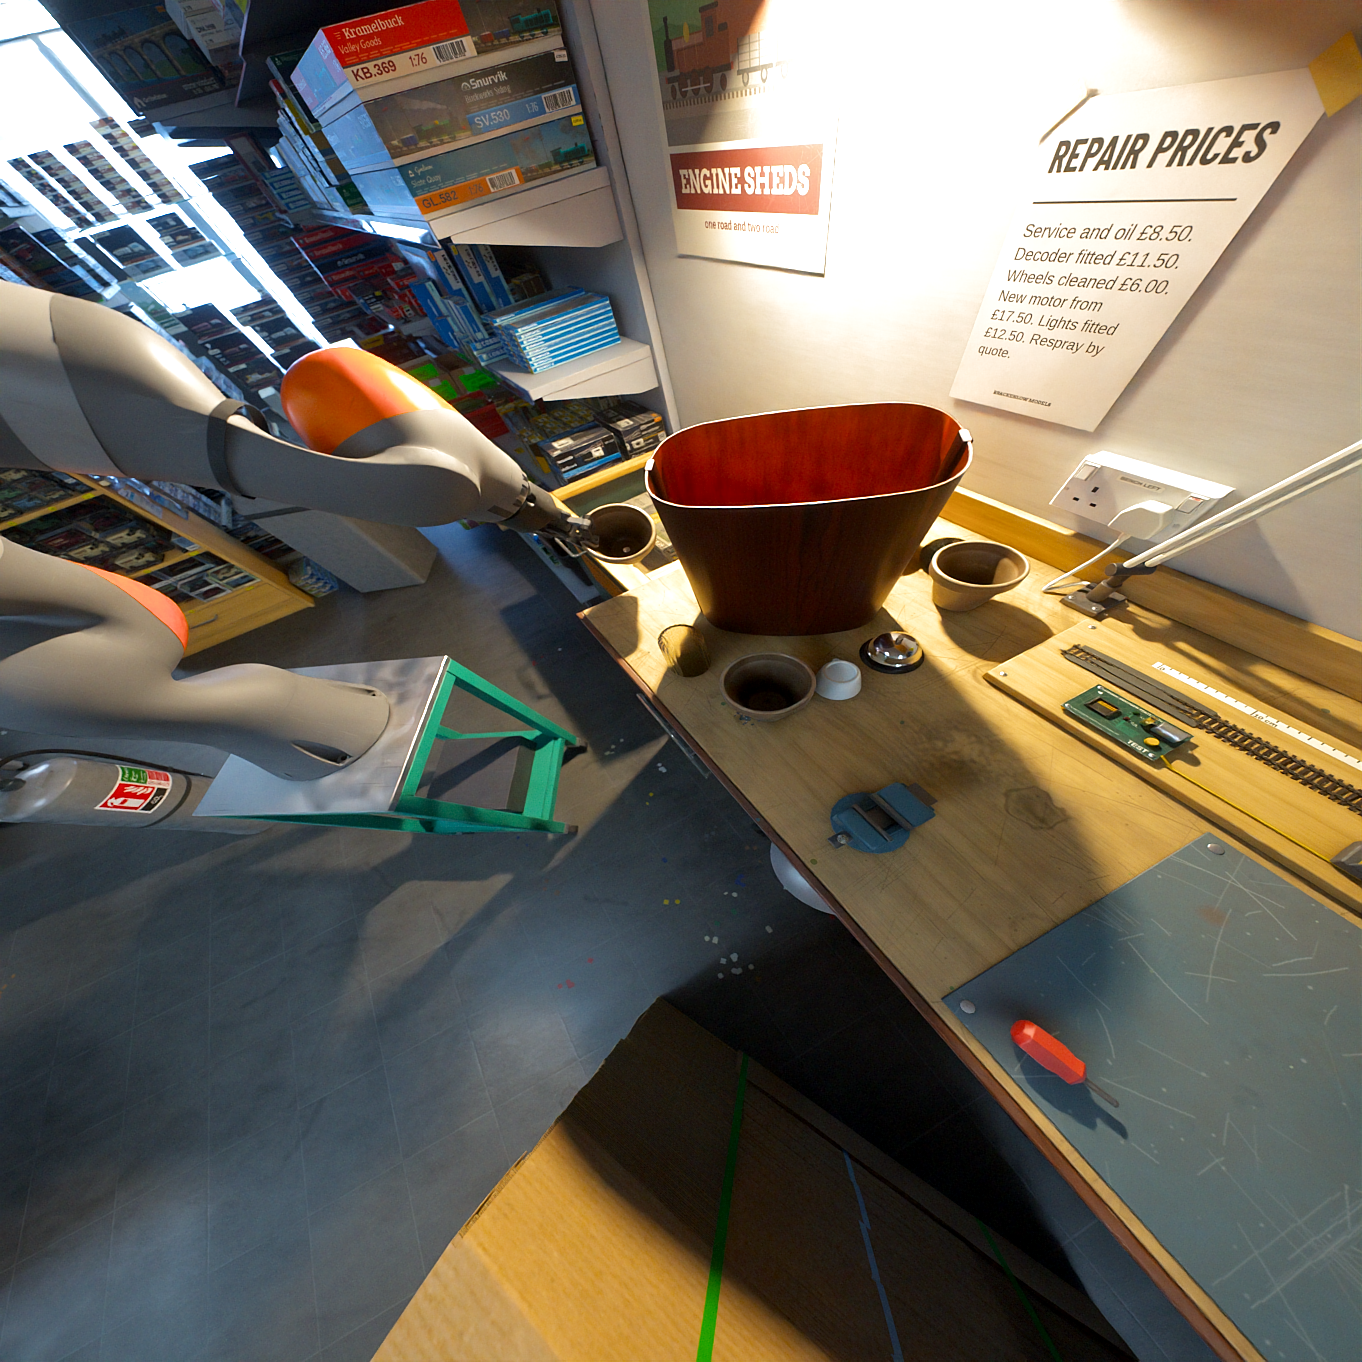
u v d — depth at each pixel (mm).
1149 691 534
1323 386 394
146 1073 1202
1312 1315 294
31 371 258
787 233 688
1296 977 386
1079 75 386
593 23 708
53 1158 1126
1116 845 466
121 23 1393
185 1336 910
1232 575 535
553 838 1391
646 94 721
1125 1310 747
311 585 2321
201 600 2121
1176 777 479
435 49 684
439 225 820
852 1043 997
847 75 508
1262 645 544
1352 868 401
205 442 308
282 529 1884
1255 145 344
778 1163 706
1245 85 331
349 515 392
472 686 975
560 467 1346
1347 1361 283
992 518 718
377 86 689
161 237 3323
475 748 1282
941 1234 742
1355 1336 287
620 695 1670
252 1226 989
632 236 945
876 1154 871
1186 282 414
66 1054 1265
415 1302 380
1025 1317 655
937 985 425
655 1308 414
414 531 2272
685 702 662
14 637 454
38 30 2719
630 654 735
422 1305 379
